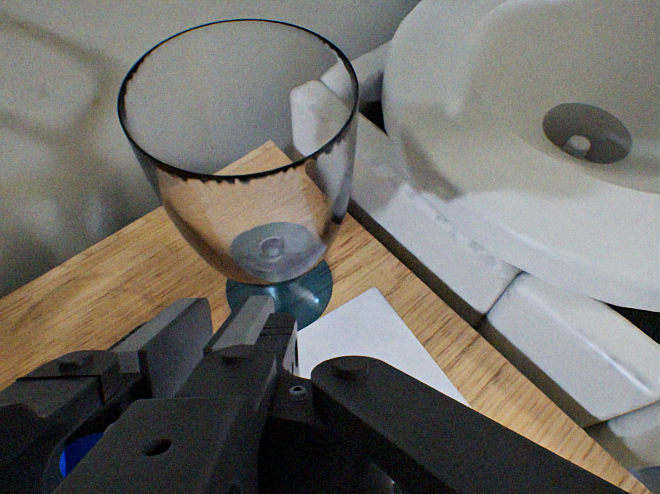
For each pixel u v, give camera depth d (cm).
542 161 23.8
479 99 26.4
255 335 9.1
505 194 23.0
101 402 6.7
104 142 28.4
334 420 5.7
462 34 29.9
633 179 25.8
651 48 32.5
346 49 38.1
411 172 26.5
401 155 27.0
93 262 28.0
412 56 29.1
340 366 6.3
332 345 25.2
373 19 37.9
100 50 24.5
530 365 26.5
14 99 23.2
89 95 25.8
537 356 25.4
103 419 6.9
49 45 22.7
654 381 20.6
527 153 24.1
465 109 26.1
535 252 22.1
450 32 30.2
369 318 26.2
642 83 32.5
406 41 30.1
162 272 27.7
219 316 26.2
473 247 24.6
